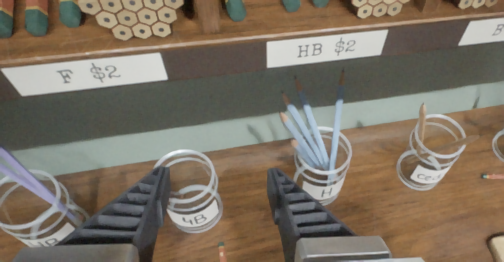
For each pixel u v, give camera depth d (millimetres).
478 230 563
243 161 566
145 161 547
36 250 103
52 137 461
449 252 542
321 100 537
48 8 159
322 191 508
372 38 185
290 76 480
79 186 519
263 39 168
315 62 188
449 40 200
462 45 206
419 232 550
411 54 505
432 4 182
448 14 189
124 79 166
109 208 135
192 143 542
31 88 158
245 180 553
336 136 493
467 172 606
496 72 591
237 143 570
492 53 549
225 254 498
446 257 539
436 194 582
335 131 489
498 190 599
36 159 486
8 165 482
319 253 117
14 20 154
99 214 130
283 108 529
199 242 505
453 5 192
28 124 434
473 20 192
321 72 489
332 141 499
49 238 431
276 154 578
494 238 543
